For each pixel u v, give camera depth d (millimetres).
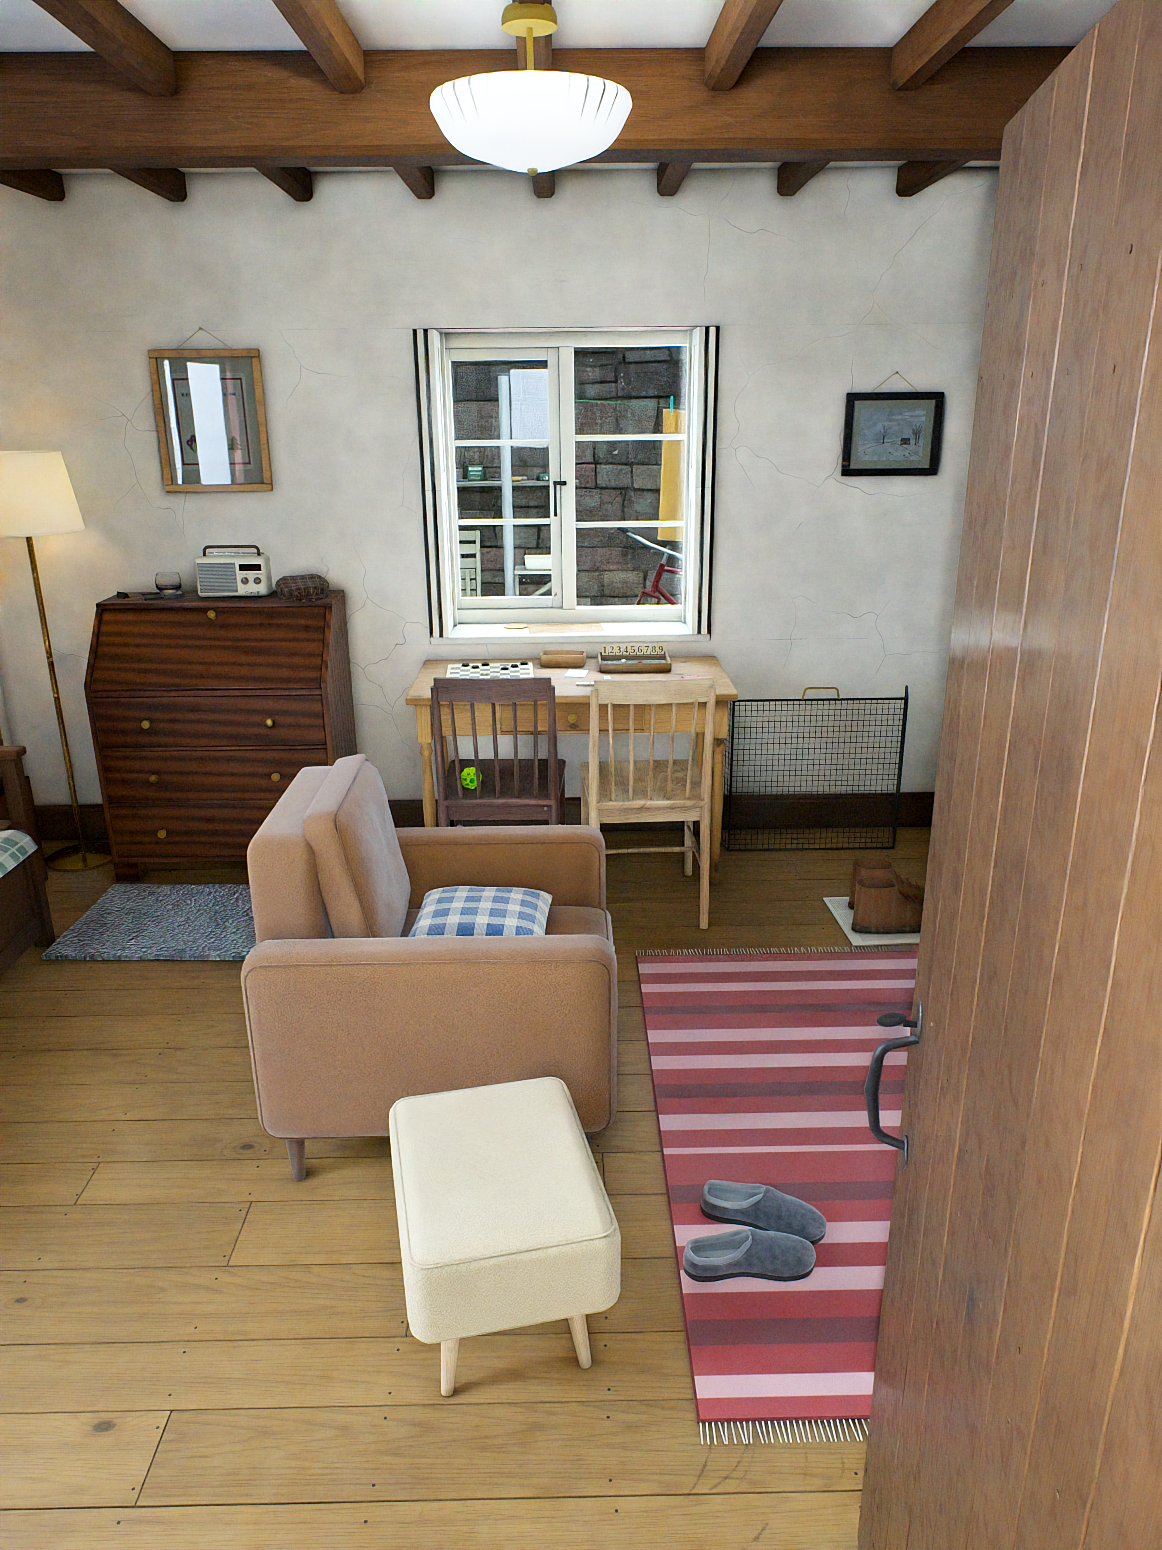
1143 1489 573
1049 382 857
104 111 2464
